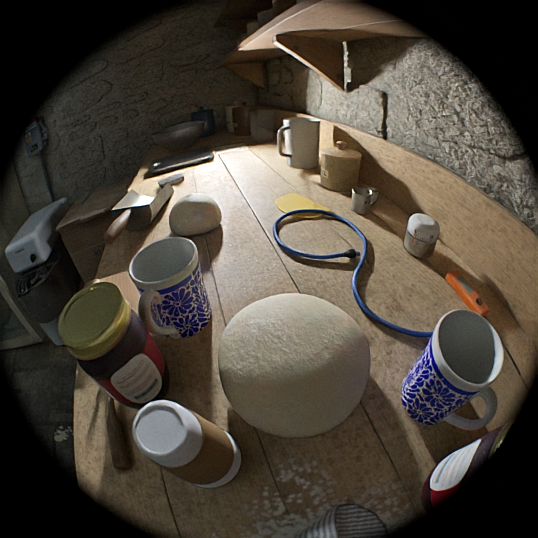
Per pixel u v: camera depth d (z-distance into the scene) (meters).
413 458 0.175
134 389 0.195
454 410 0.170
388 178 0.547
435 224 0.372
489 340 0.173
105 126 1.168
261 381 0.208
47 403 0.947
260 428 0.199
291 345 0.226
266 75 1.146
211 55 1.115
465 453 0.111
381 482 0.164
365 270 0.388
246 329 0.250
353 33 0.369
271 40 0.513
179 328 0.294
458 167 0.370
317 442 0.208
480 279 0.352
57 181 1.220
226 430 0.222
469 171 0.346
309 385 0.200
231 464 0.165
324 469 0.185
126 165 1.385
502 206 0.275
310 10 0.247
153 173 0.824
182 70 1.129
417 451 0.180
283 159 0.827
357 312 0.328
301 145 0.688
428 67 0.305
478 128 0.275
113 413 0.214
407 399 0.214
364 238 0.438
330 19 0.288
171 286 0.253
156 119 1.284
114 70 0.946
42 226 0.940
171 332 0.284
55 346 1.283
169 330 0.280
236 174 0.734
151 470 0.180
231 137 1.200
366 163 0.610
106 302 0.182
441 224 0.426
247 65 1.054
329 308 0.267
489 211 0.298
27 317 1.077
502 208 0.269
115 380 0.177
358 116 0.611
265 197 0.596
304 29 0.383
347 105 0.636
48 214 1.017
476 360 0.189
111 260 0.450
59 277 1.047
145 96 1.148
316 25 0.342
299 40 0.461
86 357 0.156
